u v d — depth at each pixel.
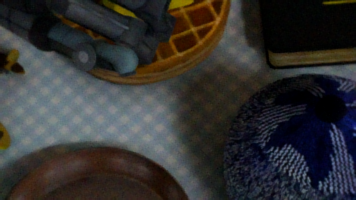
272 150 0.743
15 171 0.861
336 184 0.720
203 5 0.905
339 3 0.912
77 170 0.847
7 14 0.650
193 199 0.837
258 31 0.936
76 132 0.883
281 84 0.784
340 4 0.912
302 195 0.729
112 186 0.842
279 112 0.749
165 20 0.673
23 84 0.919
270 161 0.742
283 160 0.735
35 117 0.896
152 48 0.668
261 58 0.916
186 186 0.844
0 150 0.878
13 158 0.872
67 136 0.882
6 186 0.852
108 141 0.873
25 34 0.653
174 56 0.873
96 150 0.840
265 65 0.911
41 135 0.884
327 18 0.903
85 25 0.640
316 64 0.906
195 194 0.839
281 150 0.736
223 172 0.824
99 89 0.909
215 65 0.916
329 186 0.721
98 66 0.637
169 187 0.824
